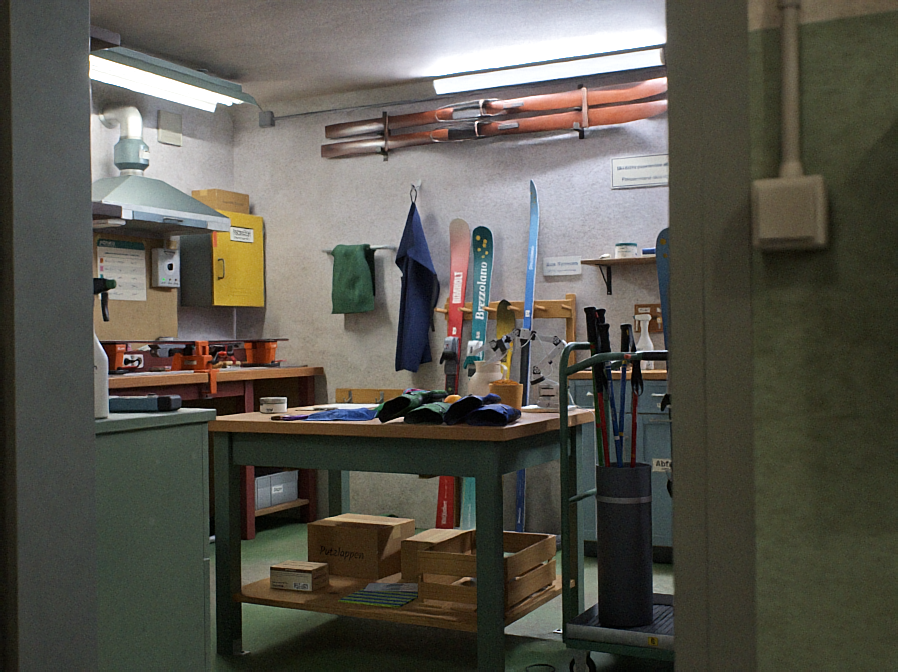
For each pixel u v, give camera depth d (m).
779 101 1.012
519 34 4.742
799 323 1.004
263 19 4.469
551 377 5.353
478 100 5.430
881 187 0.971
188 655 1.993
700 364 1.044
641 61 4.994
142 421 1.880
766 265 1.018
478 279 5.471
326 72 5.371
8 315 1.484
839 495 0.989
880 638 0.973
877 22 0.972
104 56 4.532
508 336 3.580
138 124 5.284
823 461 0.995
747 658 1.025
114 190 4.941
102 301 1.835
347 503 4.064
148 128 5.635
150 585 1.906
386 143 5.708
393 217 5.767
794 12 0.987
